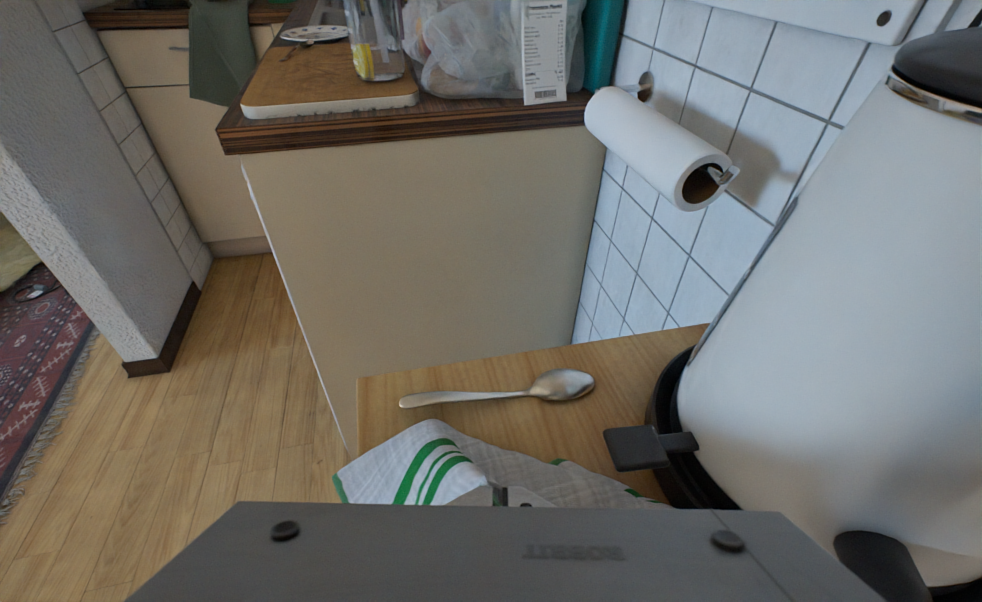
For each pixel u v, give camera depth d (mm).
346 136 658
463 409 310
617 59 688
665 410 287
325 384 996
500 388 324
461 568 89
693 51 523
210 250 1986
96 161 1319
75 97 1275
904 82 146
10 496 1188
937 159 135
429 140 690
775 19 403
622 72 679
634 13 628
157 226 1593
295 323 1685
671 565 89
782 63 412
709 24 493
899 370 154
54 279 1895
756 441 206
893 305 150
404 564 90
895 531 181
